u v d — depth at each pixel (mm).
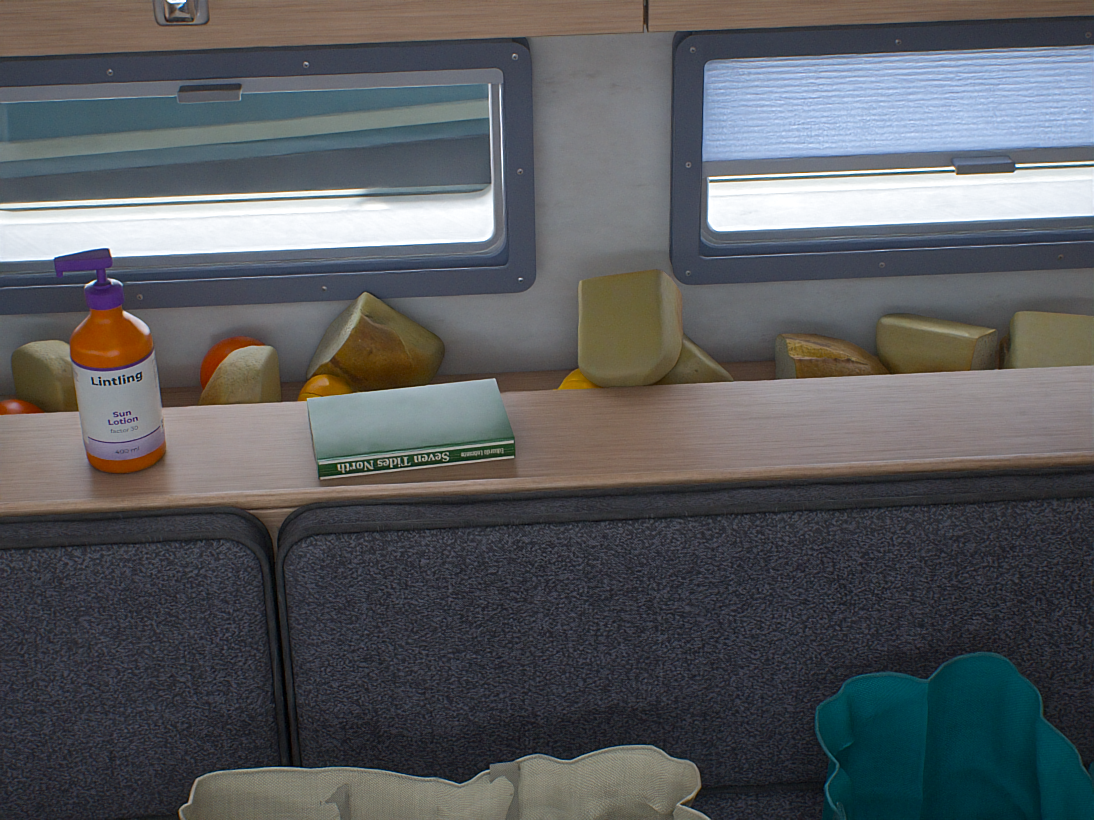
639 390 1949
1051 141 2062
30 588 1728
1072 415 1895
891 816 1810
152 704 1787
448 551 1740
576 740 1828
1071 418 1890
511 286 2091
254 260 2101
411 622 1763
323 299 2086
